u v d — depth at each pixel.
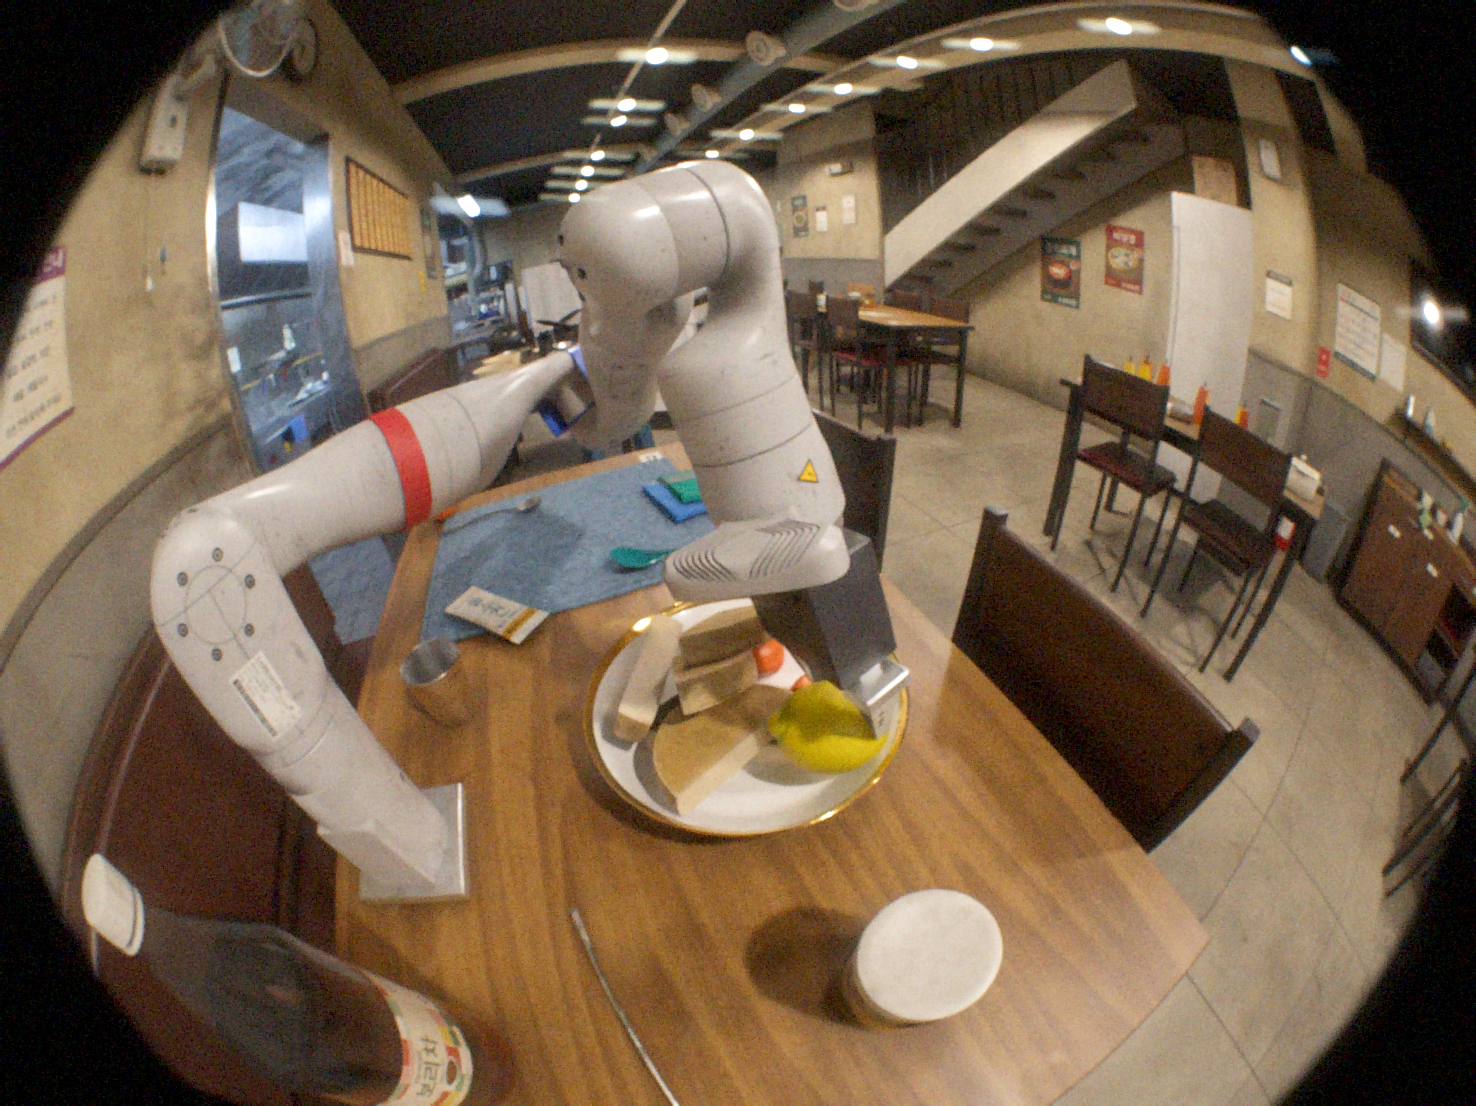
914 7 1.158
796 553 0.219
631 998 0.252
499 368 1.833
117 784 0.153
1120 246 2.315
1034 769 0.381
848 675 0.295
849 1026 0.226
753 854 0.354
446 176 3.178
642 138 3.977
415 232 2.271
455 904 0.302
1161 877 0.252
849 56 1.974
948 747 0.419
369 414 1.566
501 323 4.594
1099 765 0.374
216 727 0.410
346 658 0.945
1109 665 0.357
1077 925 0.249
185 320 0.402
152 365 0.328
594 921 0.305
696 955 0.283
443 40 1.003
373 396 1.559
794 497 0.250
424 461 0.291
